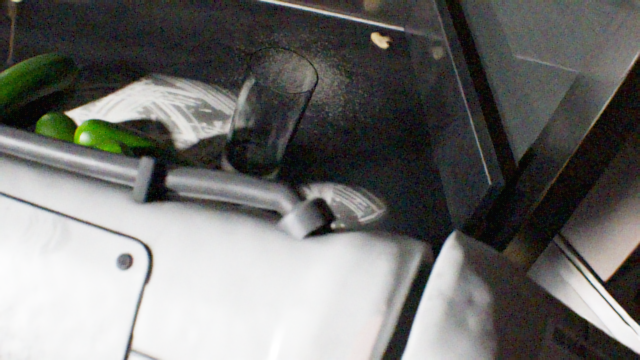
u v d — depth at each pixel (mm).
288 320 165
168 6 1081
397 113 1070
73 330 178
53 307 180
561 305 177
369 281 167
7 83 824
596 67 757
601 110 741
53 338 179
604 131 759
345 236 181
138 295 175
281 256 175
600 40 785
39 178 195
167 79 978
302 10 1171
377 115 1054
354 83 1087
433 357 150
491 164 900
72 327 178
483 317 158
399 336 163
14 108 835
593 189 977
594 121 750
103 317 176
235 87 1006
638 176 922
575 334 169
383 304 163
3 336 183
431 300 158
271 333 167
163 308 174
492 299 163
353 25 1184
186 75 994
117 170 193
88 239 181
